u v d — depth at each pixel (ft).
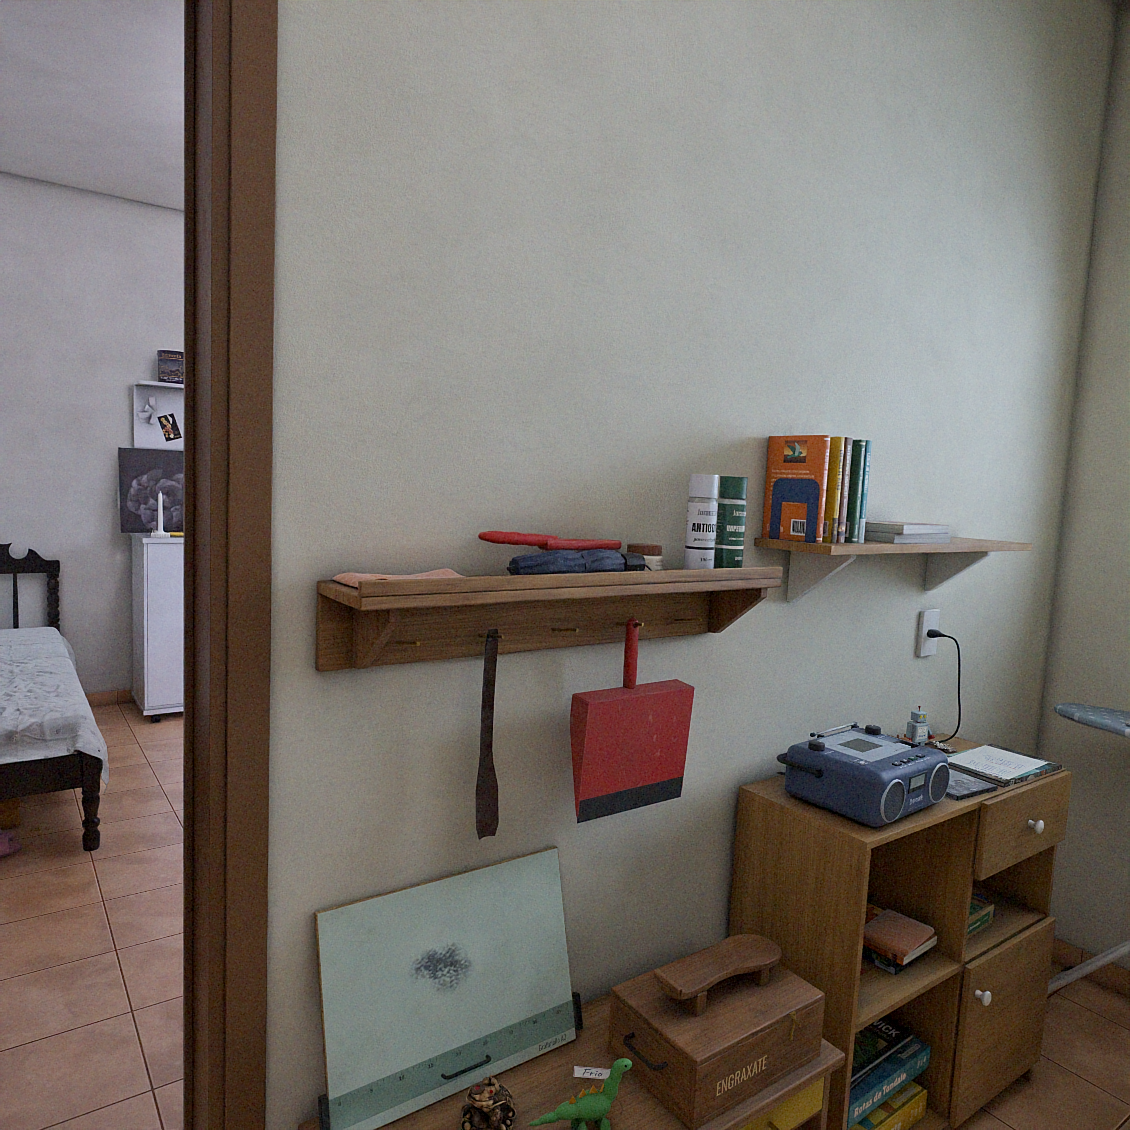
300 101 3.521
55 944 7.803
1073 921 8.168
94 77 10.138
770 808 5.415
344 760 3.970
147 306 15.189
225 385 3.457
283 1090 3.971
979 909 6.196
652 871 5.303
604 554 4.235
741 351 5.262
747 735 5.710
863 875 4.845
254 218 3.429
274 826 3.802
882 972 5.555
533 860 4.668
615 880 5.118
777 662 5.815
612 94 4.462
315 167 3.588
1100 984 7.953
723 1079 4.134
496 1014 4.399
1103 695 7.909
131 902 8.608
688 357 4.999
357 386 3.805
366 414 3.845
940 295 6.506
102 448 15.013
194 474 3.727
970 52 6.385
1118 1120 6.206
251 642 3.612
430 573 4.023
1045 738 8.352
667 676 5.190
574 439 4.565
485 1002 4.373
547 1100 4.201
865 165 5.787
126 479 15.034
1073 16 7.243
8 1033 6.572
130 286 14.993
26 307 14.115
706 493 4.673
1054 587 8.247
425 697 4.192
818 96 5.425
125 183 13.964
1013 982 6.087
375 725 4.046
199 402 3.611
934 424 6.656
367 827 4.080
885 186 5.945
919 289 6.331
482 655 4.300
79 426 14.764
